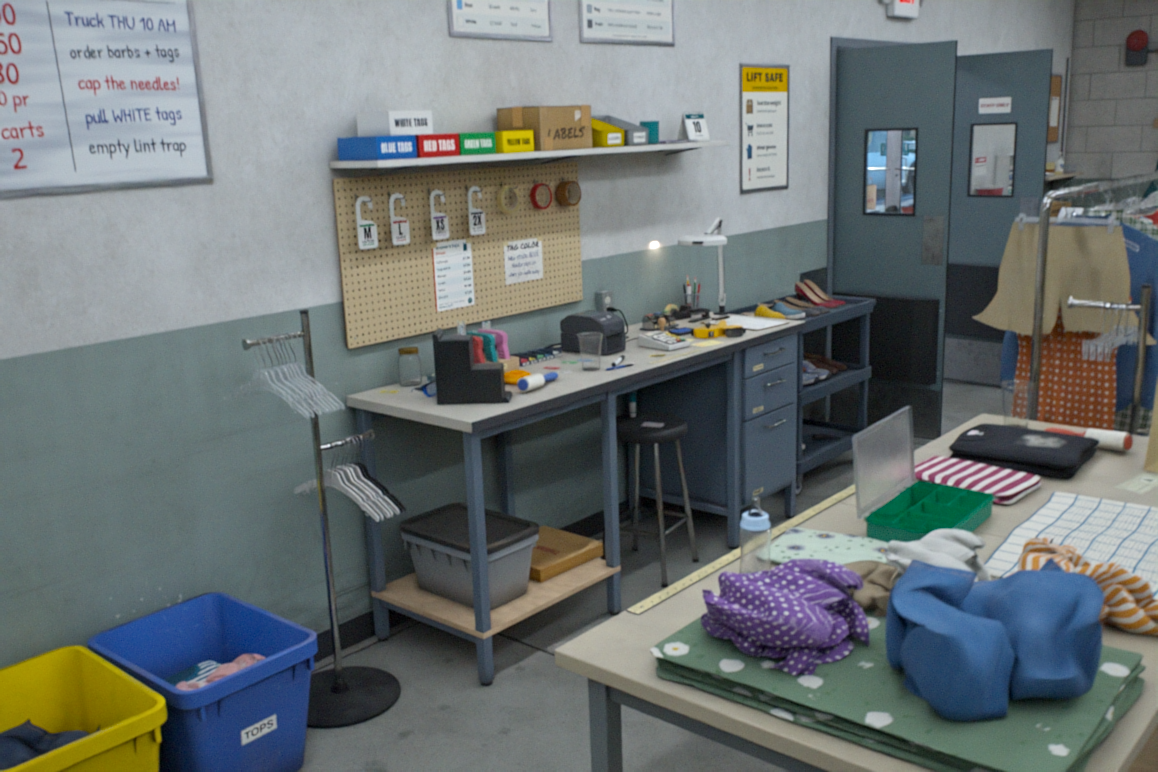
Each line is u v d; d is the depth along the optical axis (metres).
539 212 4.278
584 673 1.839
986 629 1.525
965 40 7.135
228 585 3.456
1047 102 6.601
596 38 4.422
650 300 4.928
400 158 3.476
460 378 3.498
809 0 5.626
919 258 5.844
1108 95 8.568
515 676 3.607
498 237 4.126
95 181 2.974
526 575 3.757
